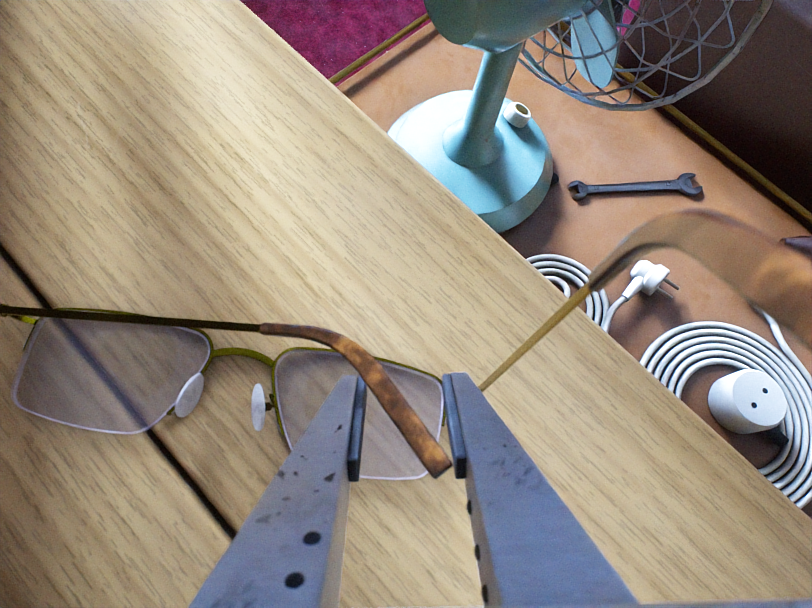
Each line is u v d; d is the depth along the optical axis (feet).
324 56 3.008
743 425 1.648
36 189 0.609
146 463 0.517
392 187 0.643
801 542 0.535
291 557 0.248
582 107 2.149
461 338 0.584
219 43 0.700
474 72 2.172
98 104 0.654
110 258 0.587
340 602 0.488
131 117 0.651
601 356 0.588
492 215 1.831
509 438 0.338
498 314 0.596
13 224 0.592
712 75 1.255
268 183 0.633
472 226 0.633
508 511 0.273
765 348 1.821
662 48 2.167
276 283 0.590
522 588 0.227
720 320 1.867
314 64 2.983
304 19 3.091
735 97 2.081
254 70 0.689
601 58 1.434
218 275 0.589
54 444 0.517
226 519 0.509
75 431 0.522
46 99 0.651
